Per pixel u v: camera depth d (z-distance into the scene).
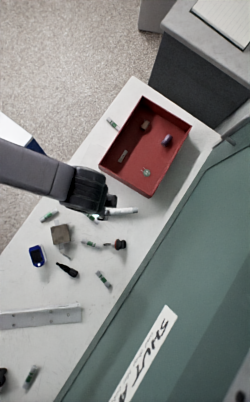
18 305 0.671
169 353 0.295
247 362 0.179
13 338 0.660
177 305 0.354
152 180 0.746
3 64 1.719
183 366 0.256
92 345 0.634
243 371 0.177
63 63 1.763
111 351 0.487
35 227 0.701
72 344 0.672
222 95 0.946
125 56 1.816
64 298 0.685
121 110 0.768
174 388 0.241
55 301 0.682
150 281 0.539
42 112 1.704
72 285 0.691
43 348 0.664
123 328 0.508
